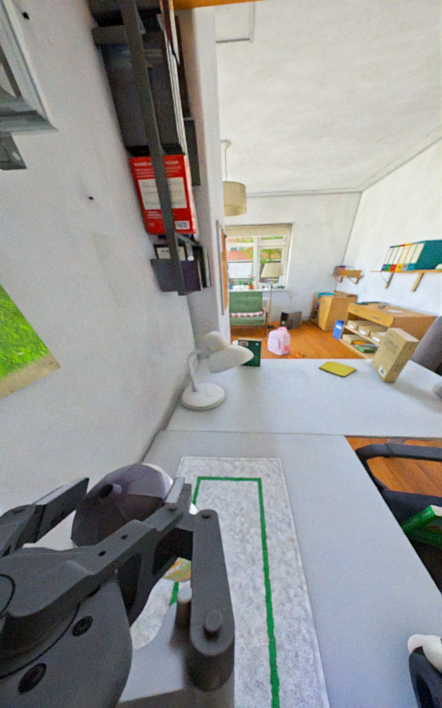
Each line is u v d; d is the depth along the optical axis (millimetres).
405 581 326
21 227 254
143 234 565
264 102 1389
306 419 683
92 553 70
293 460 537
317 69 1169
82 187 351
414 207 2118
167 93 420
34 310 270
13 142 172
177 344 855
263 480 485
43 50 282
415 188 2106
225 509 428
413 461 1148
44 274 283
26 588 56
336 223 3297
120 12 367
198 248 731
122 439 466
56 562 71
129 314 495
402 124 1637
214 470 512
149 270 601
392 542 372
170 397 773
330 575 334
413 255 1794
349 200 3113
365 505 431
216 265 938
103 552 71
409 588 318
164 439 616
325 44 1040
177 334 855
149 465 158
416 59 1127
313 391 839
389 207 2481
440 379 905
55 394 300
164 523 92
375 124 1629
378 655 264
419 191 2058
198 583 64
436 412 701
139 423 542
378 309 2207
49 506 108
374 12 915
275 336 2569
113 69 405
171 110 434
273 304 4182
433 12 920
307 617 292
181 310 911
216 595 60
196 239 759
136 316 527
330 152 2004
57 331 303
